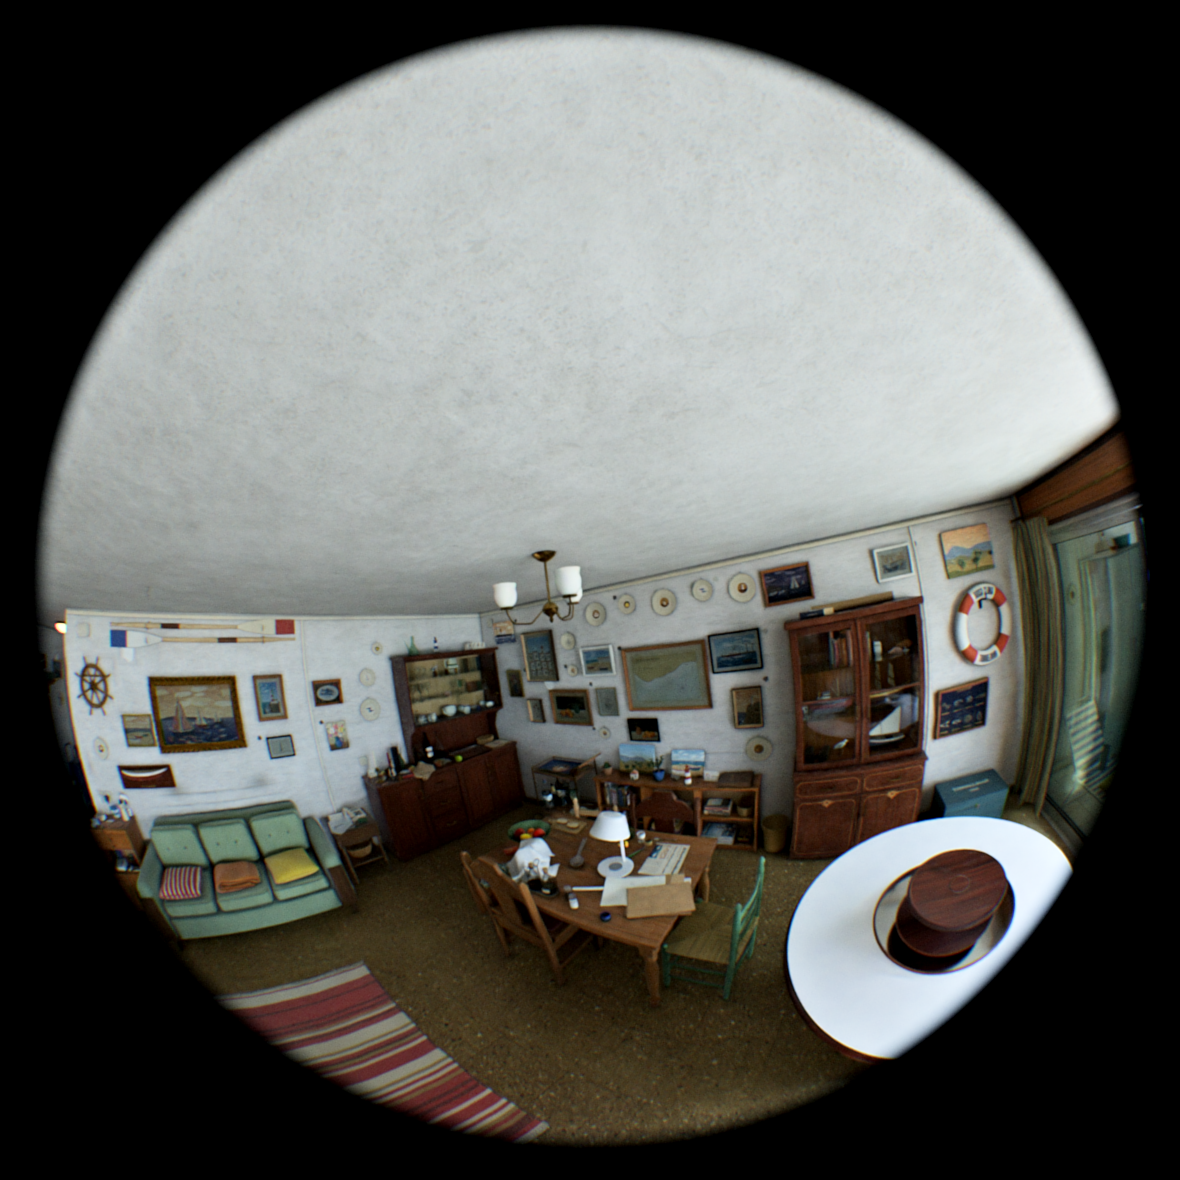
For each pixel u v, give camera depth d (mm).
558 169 151
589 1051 510
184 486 372
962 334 239
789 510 1414
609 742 3129
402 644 3265
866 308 290
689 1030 576
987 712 1231
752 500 1240
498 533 1277
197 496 431
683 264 285
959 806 1016
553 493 988
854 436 714
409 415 510
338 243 159
